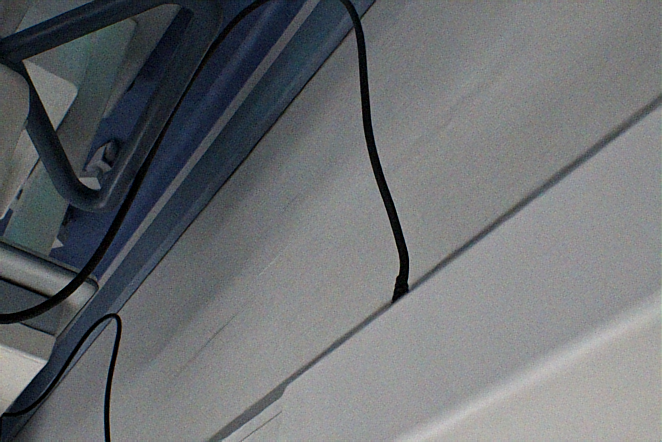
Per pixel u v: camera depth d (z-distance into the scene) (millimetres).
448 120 768
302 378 114
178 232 1530
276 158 1212
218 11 509
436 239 693
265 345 934
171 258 1542
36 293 904
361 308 761
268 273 1028
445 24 870
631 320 66
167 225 1587
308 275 909
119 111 1834
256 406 882
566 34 650
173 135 1882
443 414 82
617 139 76
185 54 532
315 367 112
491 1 795
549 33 673
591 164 78
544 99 638
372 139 591
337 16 1161
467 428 81
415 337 92
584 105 588
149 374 1327
